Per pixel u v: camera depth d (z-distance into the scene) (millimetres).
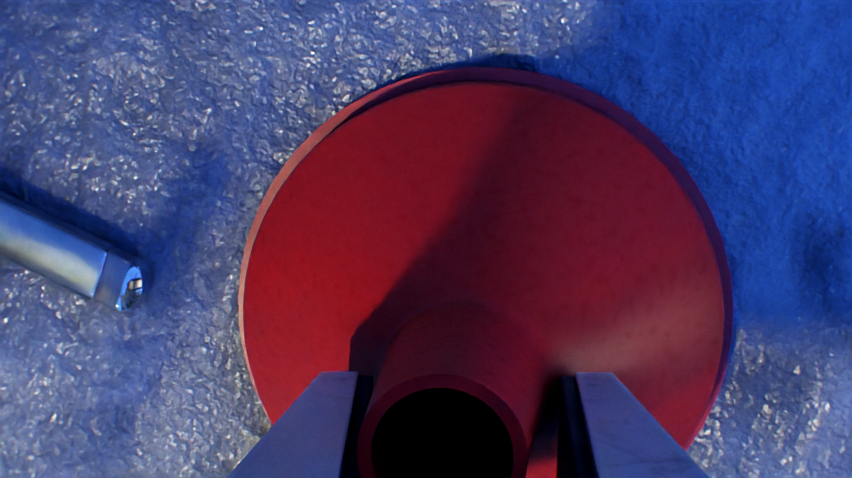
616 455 152
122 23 211
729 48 202
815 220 207
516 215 184
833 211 205
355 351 183
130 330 221
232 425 223
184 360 222
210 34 210
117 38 212
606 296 184
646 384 191
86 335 222
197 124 213
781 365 211
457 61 207
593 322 182
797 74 202
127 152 215
